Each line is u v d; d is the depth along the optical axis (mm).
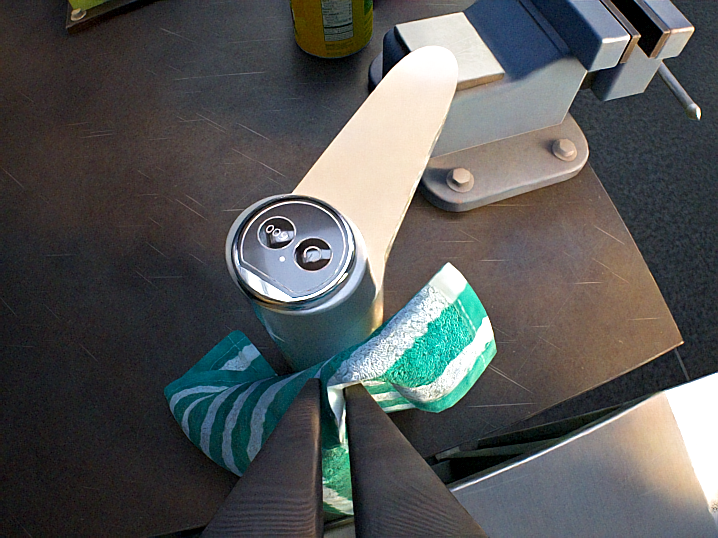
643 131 1483
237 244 187
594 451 312
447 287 170
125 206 379
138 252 362
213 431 246
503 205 367
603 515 293
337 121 403
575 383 312
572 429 584
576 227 358
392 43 337
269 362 326
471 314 173
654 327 324
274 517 108
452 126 332
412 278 347
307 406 150
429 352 161
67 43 469
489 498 304
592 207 365
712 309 1232
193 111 415
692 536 280
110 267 358
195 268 355
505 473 310
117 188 386
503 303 337
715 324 1214
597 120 1502
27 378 324
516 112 340
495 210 366
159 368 326
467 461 809
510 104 328
